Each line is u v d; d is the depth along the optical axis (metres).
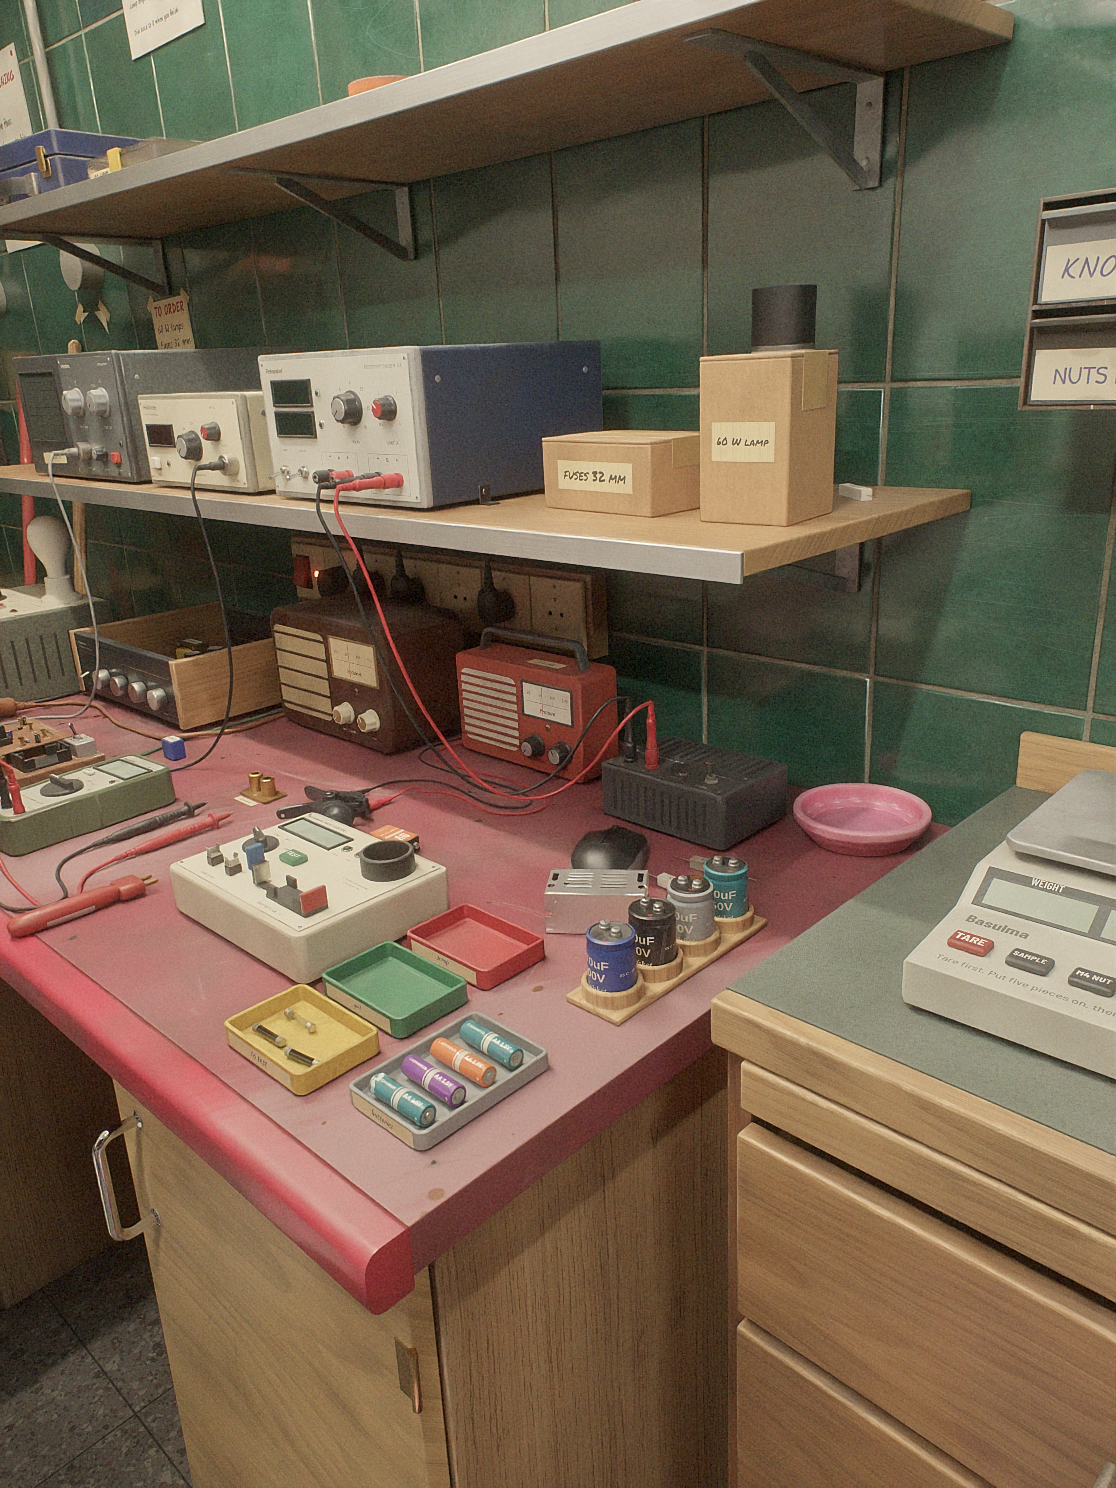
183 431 1.232
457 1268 0.648
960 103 0.876
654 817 1.056
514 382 1.021
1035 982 0.618
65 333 2.060
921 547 0.995
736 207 1.033
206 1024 0.790
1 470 1.671
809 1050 0.634
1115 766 0.912
